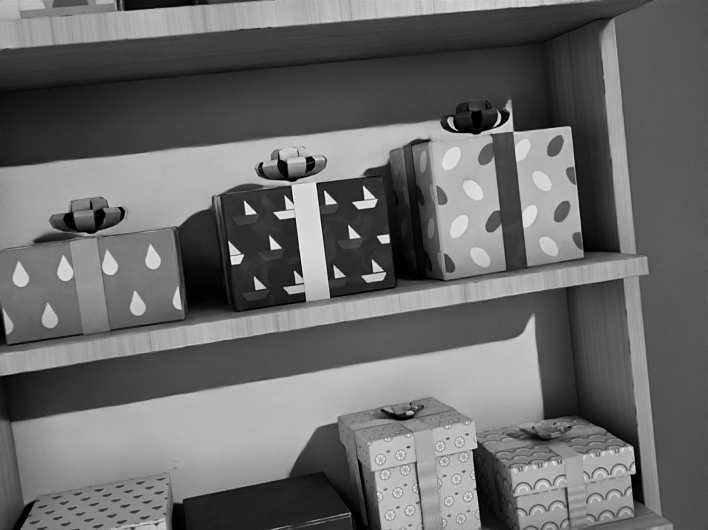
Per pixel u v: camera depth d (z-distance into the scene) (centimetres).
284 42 75.0
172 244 73.8
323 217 77.0
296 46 77.9
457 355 95.8
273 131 90.0
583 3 73.8
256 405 91.1
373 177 77.9
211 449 90.3
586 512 83.6
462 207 79.3
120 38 65.2
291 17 67.9
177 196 88.2
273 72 89.7
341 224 77.4
